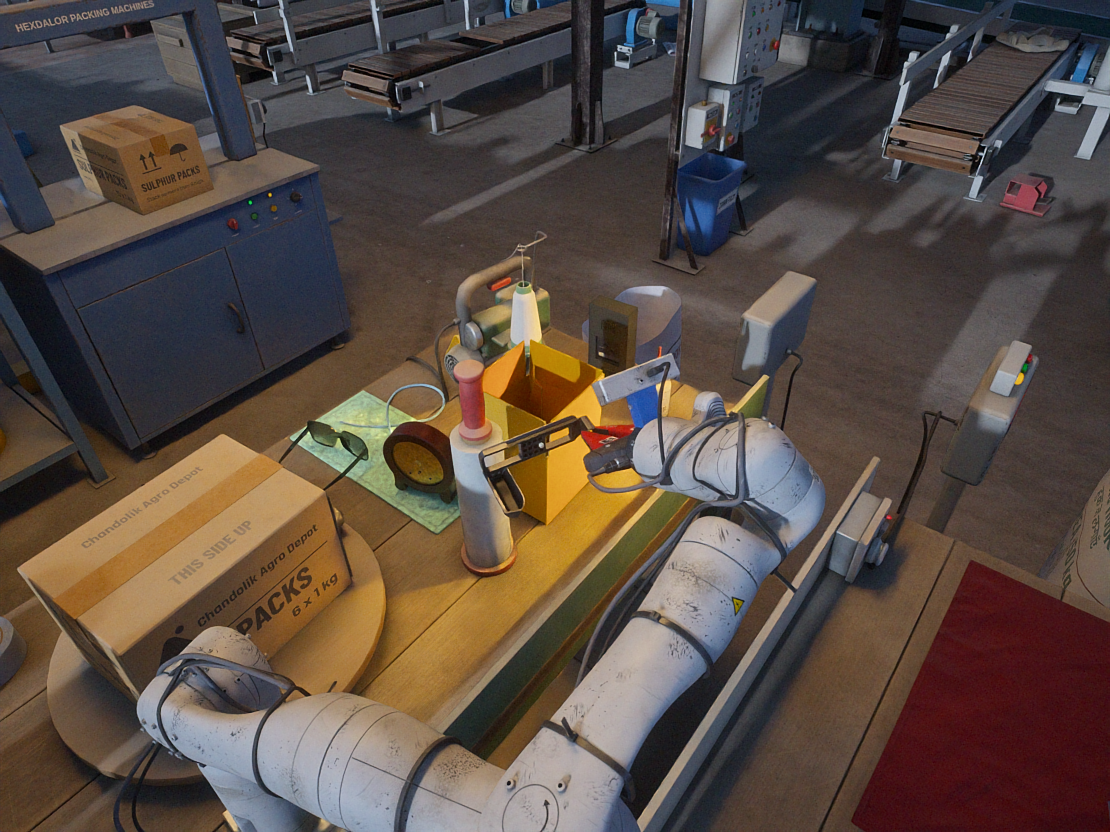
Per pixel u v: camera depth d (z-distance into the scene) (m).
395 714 0.596
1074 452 2.670
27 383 2.947
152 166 2.363
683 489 0.699
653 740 1.866
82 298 2.263
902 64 6.583
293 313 2.911
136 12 2.302
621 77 6.303
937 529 1.725
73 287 2.230
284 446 1.446
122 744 0.943
